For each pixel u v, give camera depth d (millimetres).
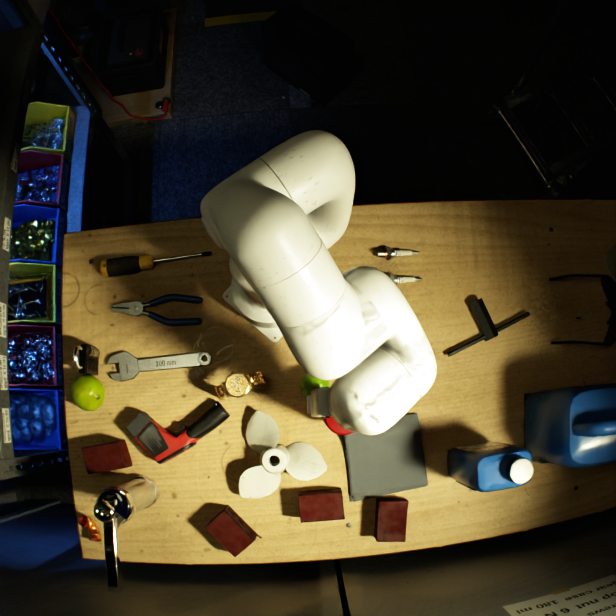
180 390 1006
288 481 981
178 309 1031
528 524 966
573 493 976
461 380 1014
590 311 1038
